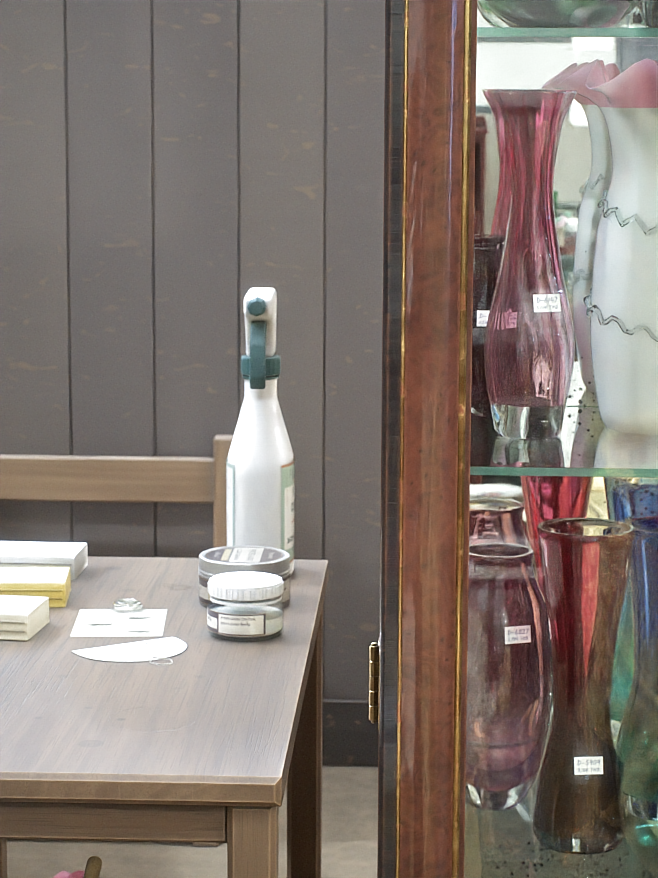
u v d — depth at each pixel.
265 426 2.017
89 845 3.719
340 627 4.116
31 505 4.108
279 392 4.053
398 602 1.431
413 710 1.442
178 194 4.007
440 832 1.460
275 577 1.836
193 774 1.462
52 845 3.718
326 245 4.008
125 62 3.975
